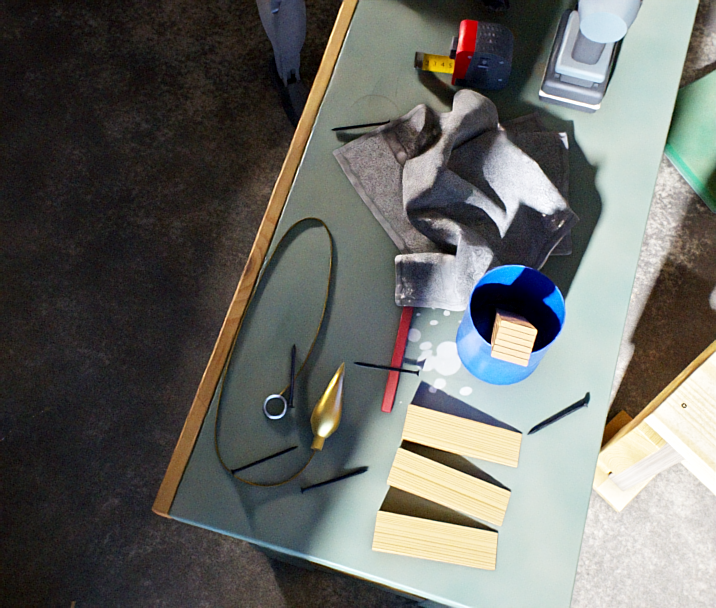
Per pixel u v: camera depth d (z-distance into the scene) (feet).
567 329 3.514
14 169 6.456
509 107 3.865
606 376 3.451
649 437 4.535
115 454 5.762
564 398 3.416
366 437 3.347
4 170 6.451
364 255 3.608
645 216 3.694
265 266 3.582
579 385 3.436
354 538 3.220
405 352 3.467
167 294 6.149
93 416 5.845
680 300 6.212
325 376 3.426
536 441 3.356
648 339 6.107
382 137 3.776
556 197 3.468
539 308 3.385
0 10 6.913
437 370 3.444
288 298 3.536
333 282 3.564
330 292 3.548
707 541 5.655
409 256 3.509
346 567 3.186
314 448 3.278
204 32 6.901
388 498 3.271
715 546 5.646
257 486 3.277
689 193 6.502
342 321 3.506
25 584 5.490
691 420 4.428
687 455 4.437
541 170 3.498
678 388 4.485
